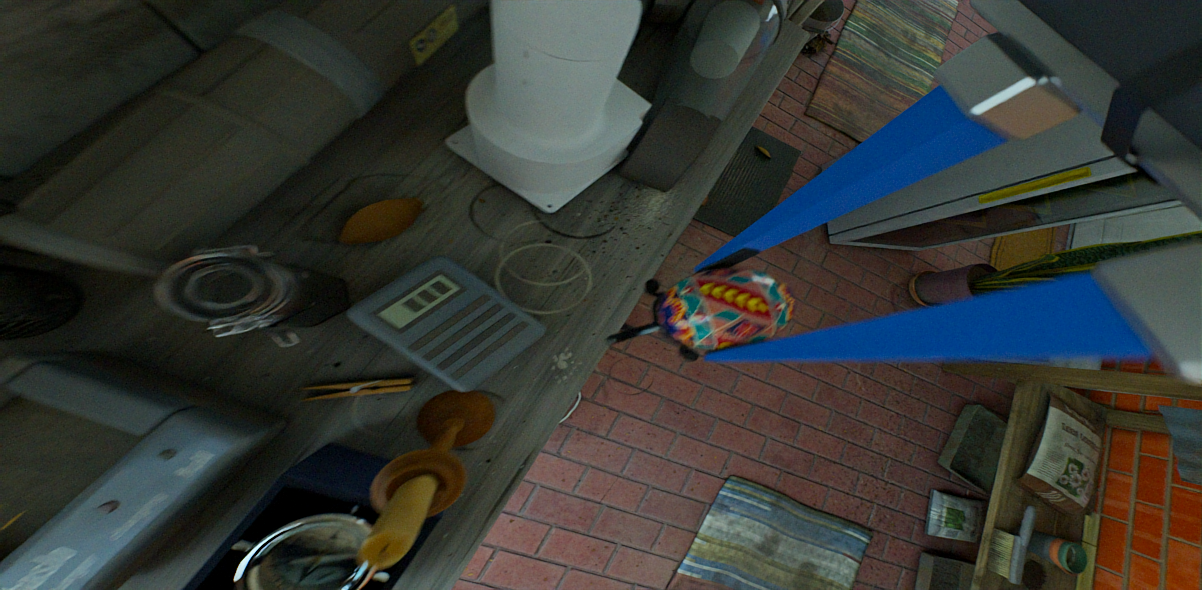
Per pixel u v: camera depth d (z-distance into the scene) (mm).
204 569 203
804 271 1435
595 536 1051
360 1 245
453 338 246
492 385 319
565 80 217
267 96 223
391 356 302
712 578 1110
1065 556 1054
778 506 1211
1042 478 1199
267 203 298
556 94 230
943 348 75
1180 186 53
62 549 199
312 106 240
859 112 1691
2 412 216
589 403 1114
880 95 1755
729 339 136
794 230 129
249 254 288
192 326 270
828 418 1340
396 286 244
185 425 222
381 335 237
